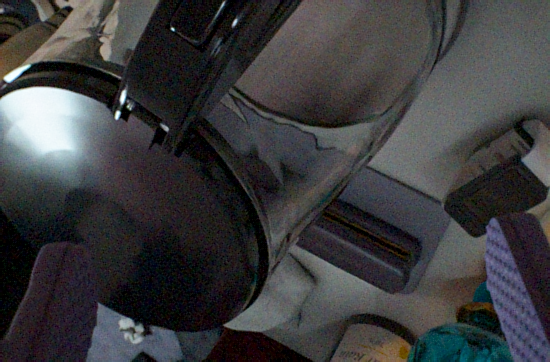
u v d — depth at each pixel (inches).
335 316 27.59
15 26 37.44
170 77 10.14
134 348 76.64
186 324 13.64
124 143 11.29
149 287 13.30
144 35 10.03
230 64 10.25
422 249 23.51
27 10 67.31
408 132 21.26
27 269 32.20
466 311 22.69
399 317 26.14
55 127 11.75
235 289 12.37
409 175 22.18
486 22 18.27
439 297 24.71
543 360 6.84
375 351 25.44
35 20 67.50
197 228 11.76
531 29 17.87
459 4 16.97
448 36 17.03
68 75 11.26
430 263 23.96
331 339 28.52
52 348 7.20
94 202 12.42
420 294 25.01
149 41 10.00
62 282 7.86
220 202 11.25
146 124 10.67
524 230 8.04
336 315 27.53
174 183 11.36
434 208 22.31
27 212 13.58
